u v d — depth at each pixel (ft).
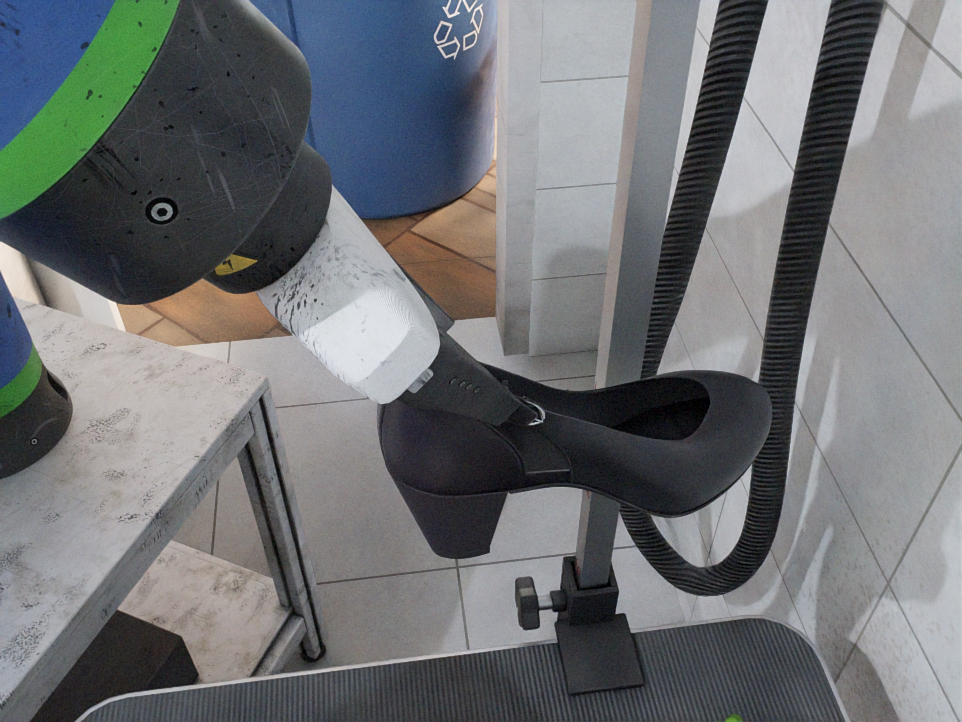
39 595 2.728
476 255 6.967
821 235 2.423
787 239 2.457
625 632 2.485
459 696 2.380
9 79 0.685
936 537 2.416
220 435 3.175
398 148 6.836
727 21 2.174
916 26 2.286
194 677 4.025
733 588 3.442
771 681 2.405
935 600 2.449
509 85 4.843
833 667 3.101
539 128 5.005
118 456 3.104
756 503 3.082
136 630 3.853
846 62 2.101
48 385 3.131
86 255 0.837
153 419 3.222
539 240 5.527
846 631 2.980
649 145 1.517
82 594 2.730
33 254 0.855
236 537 5.170
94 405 3.270
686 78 1.442
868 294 2.639
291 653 4.279
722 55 2.231
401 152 6.866
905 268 2.438
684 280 2.771
